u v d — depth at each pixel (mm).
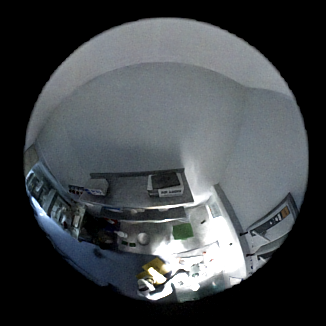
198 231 912
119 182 623
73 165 558
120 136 498
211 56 146
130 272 546
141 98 386
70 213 784
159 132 518
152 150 587
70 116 311
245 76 177
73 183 713
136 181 640
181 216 692
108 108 380
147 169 680
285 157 144
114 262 669
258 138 368
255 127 375
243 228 402
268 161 294
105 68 190
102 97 328
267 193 274
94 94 298
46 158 378
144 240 821
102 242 956
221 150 649
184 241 809
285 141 132
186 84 356
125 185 601
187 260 526
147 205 475
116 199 491
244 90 330
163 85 354
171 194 515
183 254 634
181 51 157
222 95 387
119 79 290
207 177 834
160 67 283
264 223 171
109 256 769
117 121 439
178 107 438
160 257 1007
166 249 720
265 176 317
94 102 330
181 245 761
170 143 571
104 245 982
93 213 1380
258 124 339
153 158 626
